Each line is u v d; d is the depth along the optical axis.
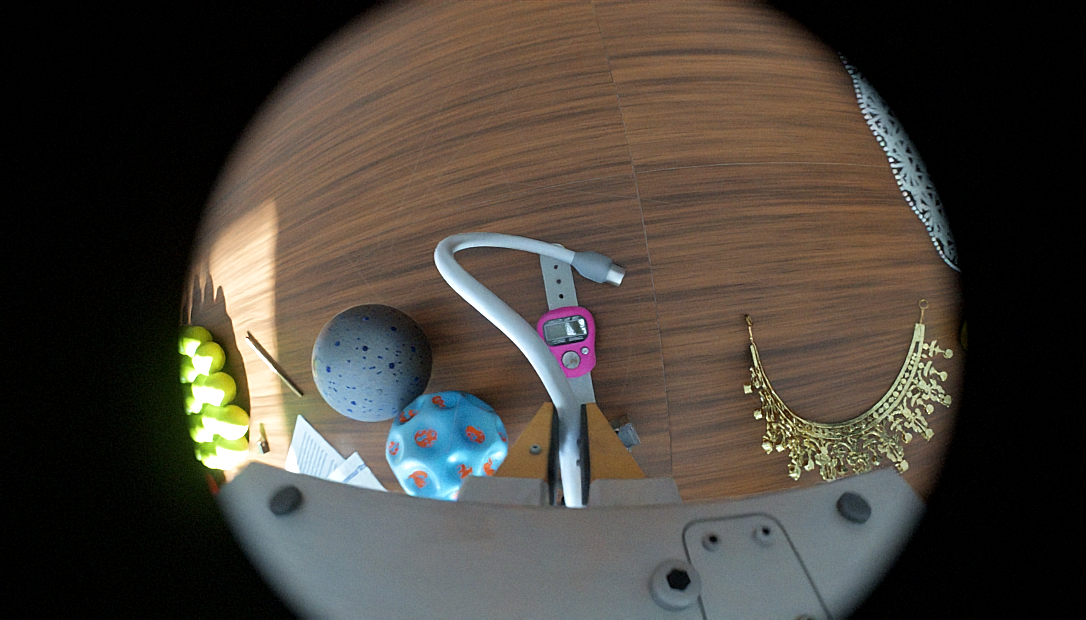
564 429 0.093
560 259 0.160
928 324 0.149
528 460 0.072
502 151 0.164
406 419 0.142
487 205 0.170
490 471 0.146
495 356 0.181
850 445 0.167
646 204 0.161
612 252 0.167
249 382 0.210
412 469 0.125
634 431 0.167
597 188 0.163
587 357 0.162
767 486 0.176
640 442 0.180
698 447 0.177
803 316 0.160
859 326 0.157
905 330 0.152
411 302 0.182
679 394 0.174
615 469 0.069
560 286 0.170
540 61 0.154
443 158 0.168
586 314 0.159
